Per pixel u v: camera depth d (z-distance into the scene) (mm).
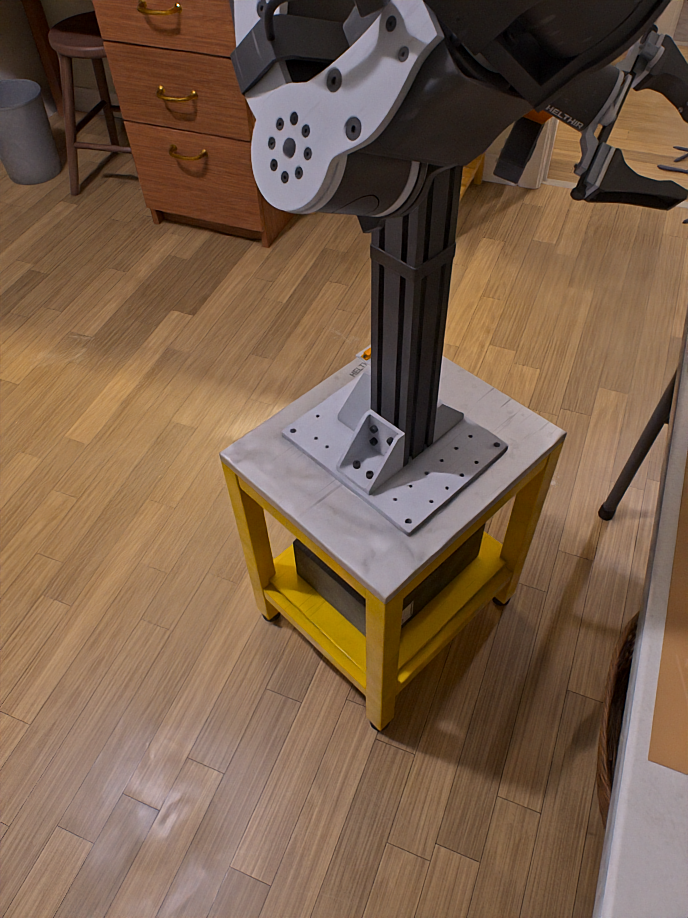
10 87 2307
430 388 881
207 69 1734
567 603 1338
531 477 985
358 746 1184
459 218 2170
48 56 2518
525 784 1138
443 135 326
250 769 1166
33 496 1540
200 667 1280
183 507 1508
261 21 342
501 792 1131
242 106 1771
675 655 464
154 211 2165
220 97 1776
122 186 2352
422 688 1243
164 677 1270
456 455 949
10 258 2110
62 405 1713
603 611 1325
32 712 1238
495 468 945
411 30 291
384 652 943
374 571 851
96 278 2034
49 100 2668
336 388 1050
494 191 2261
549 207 2193
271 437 993
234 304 1939
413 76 299
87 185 2363
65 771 1173
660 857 392
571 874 1056
